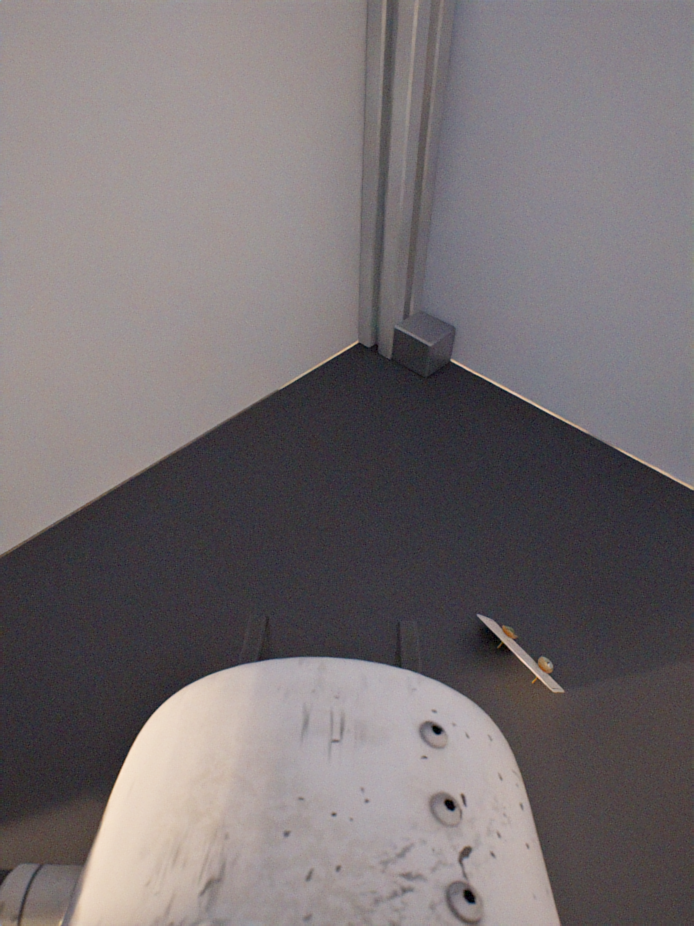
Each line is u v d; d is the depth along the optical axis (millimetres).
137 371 398
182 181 352
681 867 281
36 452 374
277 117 377
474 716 110
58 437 380
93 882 85
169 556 396
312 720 98
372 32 389
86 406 383
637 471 455
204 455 459
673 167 347
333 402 504
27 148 286
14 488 376
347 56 392
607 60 342
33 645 351
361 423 487
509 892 83
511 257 450
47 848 282
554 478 449
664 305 390
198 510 423
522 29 364
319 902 73
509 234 441
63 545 400
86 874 89
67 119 292
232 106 351
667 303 388
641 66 332
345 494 435
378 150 435
